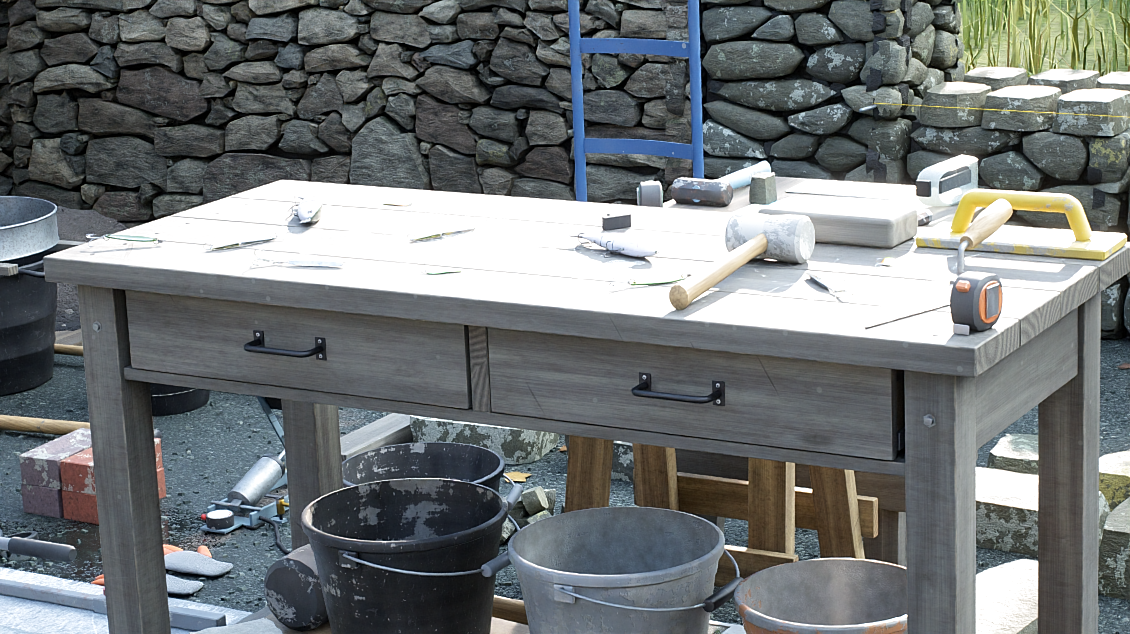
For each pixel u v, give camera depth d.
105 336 3.947
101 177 8.150
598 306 3.483
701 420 3.460
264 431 6.102
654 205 4.737
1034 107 6.571
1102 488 5.265
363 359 3.718
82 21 8.069
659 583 3.675
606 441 4.487
